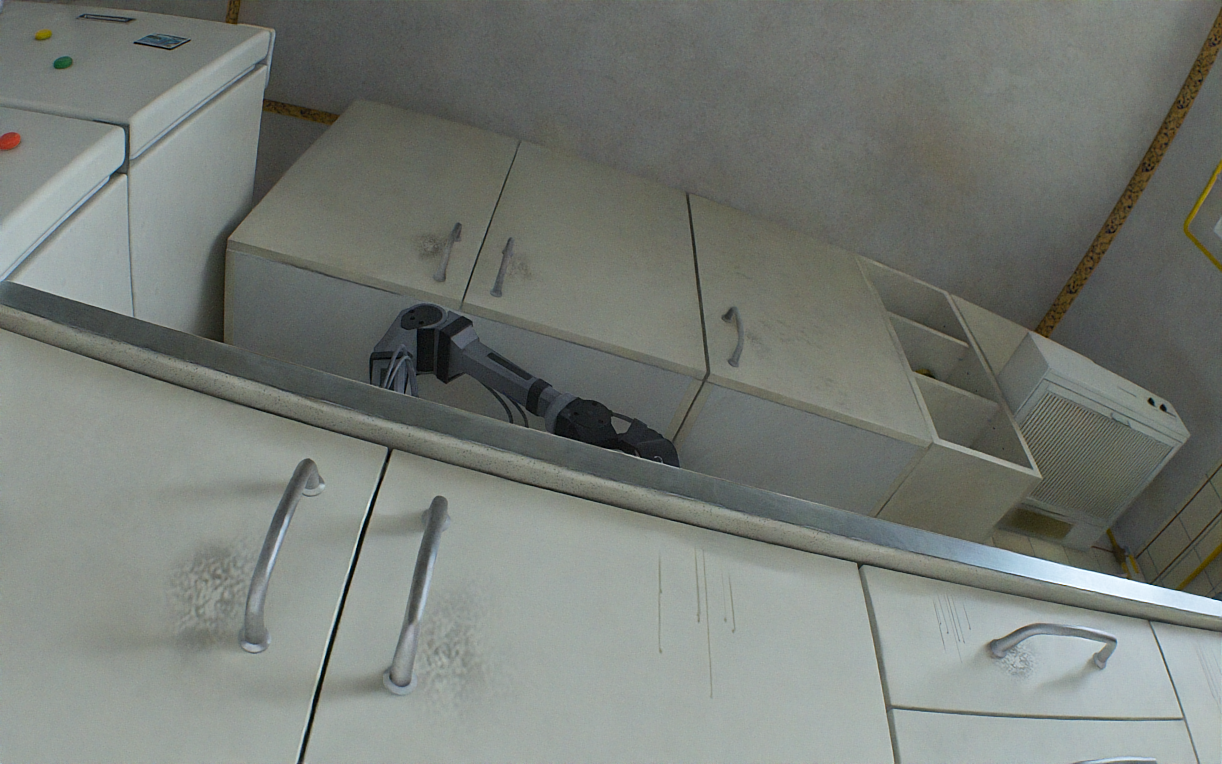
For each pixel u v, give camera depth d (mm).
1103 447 1558
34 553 378
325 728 385
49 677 330
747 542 605
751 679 507
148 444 474
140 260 827
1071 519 1729
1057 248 2440
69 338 497
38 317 488
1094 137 2136
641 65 2135
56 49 773
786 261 1623
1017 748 523
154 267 877
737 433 1294
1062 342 2500
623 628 507
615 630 504
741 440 1304
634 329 1231
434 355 1031
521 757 414
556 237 1368
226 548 443
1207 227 1818
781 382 1262
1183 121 1941
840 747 484
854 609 587
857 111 2188
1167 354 1949
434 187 1368
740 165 2339
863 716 509
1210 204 1807
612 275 1332
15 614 344
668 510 594
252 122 1066
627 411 1269
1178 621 727
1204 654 701
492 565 510
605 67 2143
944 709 536
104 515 420
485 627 473
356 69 2139
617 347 1186
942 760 497
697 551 580
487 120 2263
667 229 1539
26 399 453
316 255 1106
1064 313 2515
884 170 2313
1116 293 2239
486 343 1187
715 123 2249
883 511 1415
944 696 545
